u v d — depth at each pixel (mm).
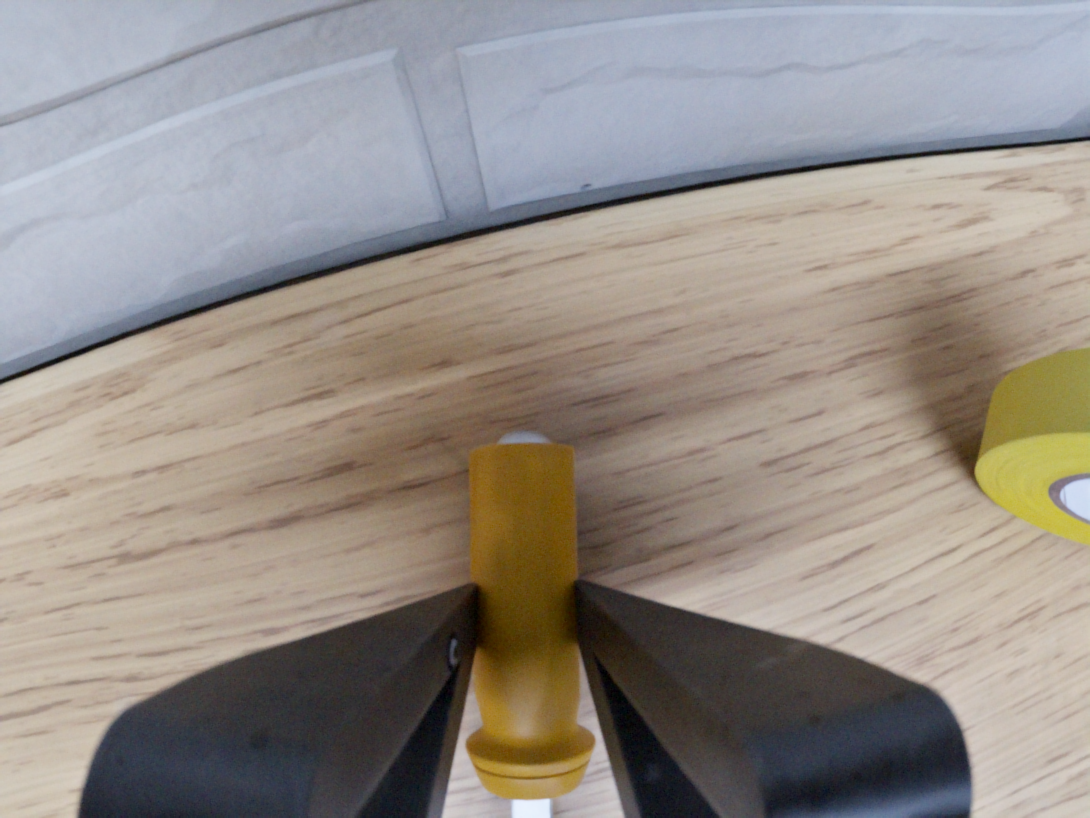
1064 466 99
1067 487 114
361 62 91
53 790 114
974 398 143
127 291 131
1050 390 95
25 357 143
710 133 139
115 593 126
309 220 131
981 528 135
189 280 138
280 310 143
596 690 94
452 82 104
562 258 147
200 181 105
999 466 115
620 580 131
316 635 70
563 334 143
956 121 153
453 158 127
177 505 131
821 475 137
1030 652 128
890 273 149
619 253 148
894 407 141
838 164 173
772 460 138
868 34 110
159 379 138
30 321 125
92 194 95
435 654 76
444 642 82
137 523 130
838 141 155
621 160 143
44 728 117
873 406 141
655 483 136
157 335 140
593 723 124
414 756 77
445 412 138
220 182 108
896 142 161
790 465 138
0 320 120
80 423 135
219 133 95
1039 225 156
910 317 147
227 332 141
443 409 138
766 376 142
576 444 137
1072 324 149
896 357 144
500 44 96
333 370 140
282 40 81
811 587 132
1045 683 126
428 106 108
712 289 147
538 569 108
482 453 114
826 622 130
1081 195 160
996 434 110
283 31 79
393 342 141
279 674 55
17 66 64
